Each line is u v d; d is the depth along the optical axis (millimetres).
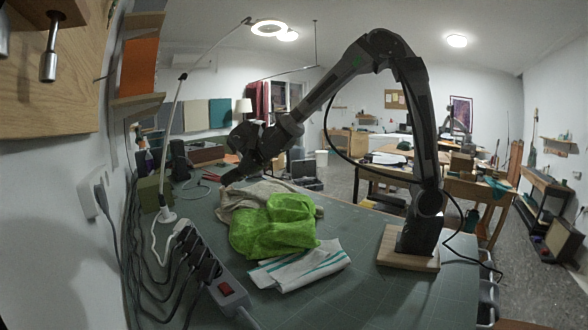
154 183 485
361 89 4977
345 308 221
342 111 5536
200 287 197
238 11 1879
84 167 170
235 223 440
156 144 1266
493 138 2601
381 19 2053
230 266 314
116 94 493
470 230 1099
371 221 476
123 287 175
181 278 252
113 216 310
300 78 4959
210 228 440
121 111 423
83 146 170
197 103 3016
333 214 528
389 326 167
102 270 125
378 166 1595
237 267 314
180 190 678
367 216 504
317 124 5833
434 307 171
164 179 528
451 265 249
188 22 1793
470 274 200
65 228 65
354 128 5423
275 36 3004
